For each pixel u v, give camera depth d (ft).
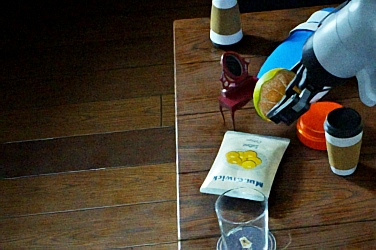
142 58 10.022
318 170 5.118
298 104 3.781
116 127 9.229
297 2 10.584
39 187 8.678
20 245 8.166
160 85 9.668
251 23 6.158
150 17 10.569
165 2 10.769
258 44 5.987
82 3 10.856
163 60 9.974
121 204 8.455
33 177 8.781
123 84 9.717
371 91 3.678
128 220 8.305
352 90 5.596
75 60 10.067
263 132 5.372
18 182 8.744
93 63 10.009
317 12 5.986
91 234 8.210
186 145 5.331
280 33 6.059
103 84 9.737
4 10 10.845
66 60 10.076
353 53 3.554
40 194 8.610
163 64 9.923
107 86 9.708
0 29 10.572
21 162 8.942
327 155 5.202
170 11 10.632
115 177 8.714
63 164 8.886
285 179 5.083
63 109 9.480
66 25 10.552
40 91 9.714
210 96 5.635
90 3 10.846
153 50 10.114
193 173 5.160
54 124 9.318
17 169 8.874
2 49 10.291
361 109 5.467
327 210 4.898
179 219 4.915
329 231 4.792
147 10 10.673
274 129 5.385
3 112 9.502
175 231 8.176
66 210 8.441
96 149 9.012
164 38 10.261
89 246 8.109
